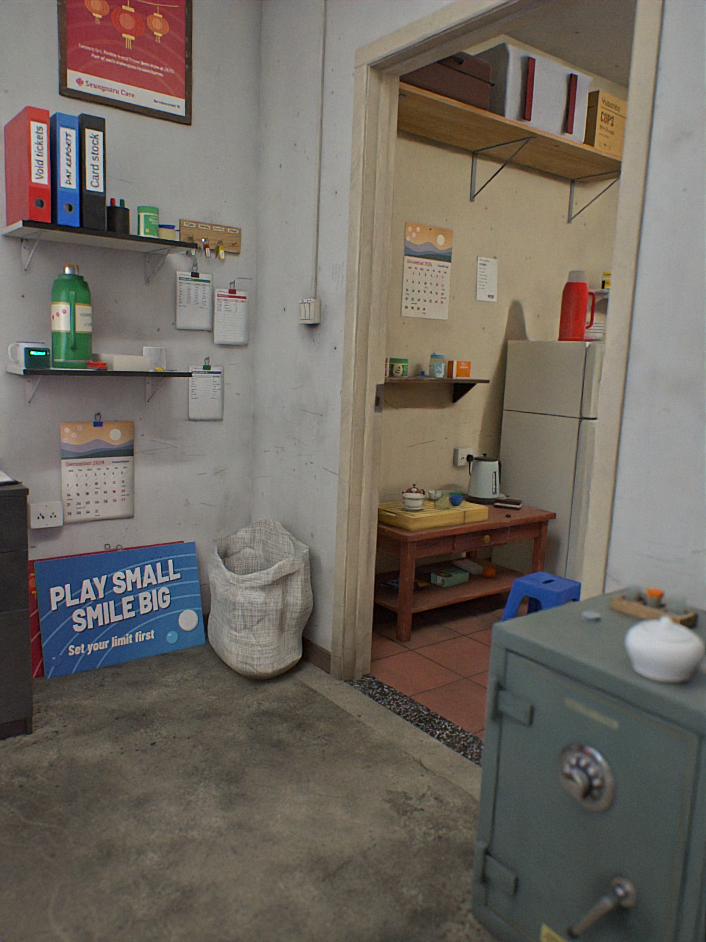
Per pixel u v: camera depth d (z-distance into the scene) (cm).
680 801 113.8
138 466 277.5
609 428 171.2
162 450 282.3
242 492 306.4
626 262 165.1
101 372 241.3
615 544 173.3
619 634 139.4
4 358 243.8
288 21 265.8
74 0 239.5
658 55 157.1
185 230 273.0
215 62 271.5
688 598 159.9
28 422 251.4
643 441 165.9
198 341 284.3
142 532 282.5
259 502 304.4
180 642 286.1
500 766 143.2
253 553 290.3
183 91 265.4
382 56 225.6
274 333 286.8
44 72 238.0
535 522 345.0
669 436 160.9
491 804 145.6
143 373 249.9
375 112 236.0
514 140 333.8
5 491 203.2
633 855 121.0
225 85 275.2
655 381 162.7
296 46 262.9
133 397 272.2
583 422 351.3
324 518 267.8
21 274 243.0
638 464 167.3
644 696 117.4
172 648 284.0
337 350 255.0
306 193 263.7
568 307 361.4
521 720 136.9
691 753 111.8
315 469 270.4
